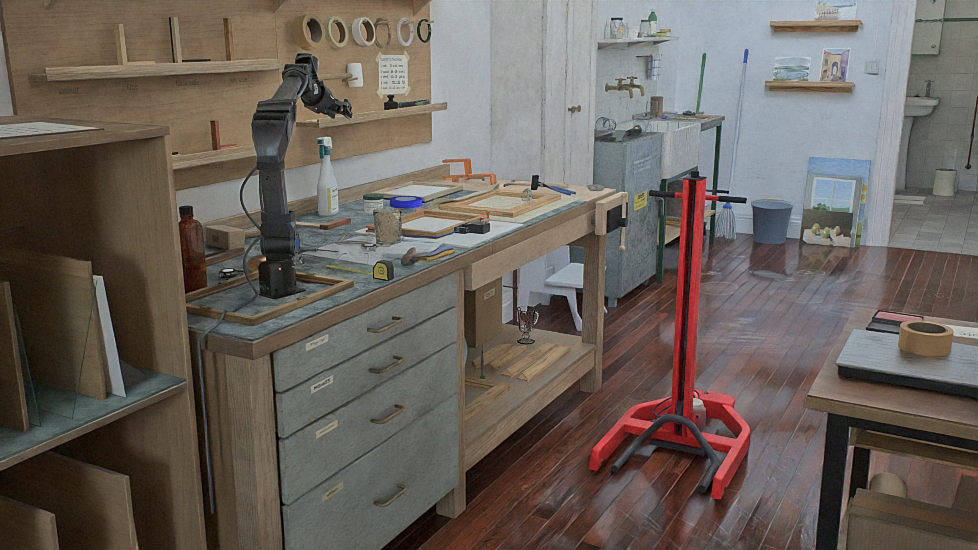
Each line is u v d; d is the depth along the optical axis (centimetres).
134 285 198.5
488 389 333.0
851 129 634.5
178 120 270.9
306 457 214.4
